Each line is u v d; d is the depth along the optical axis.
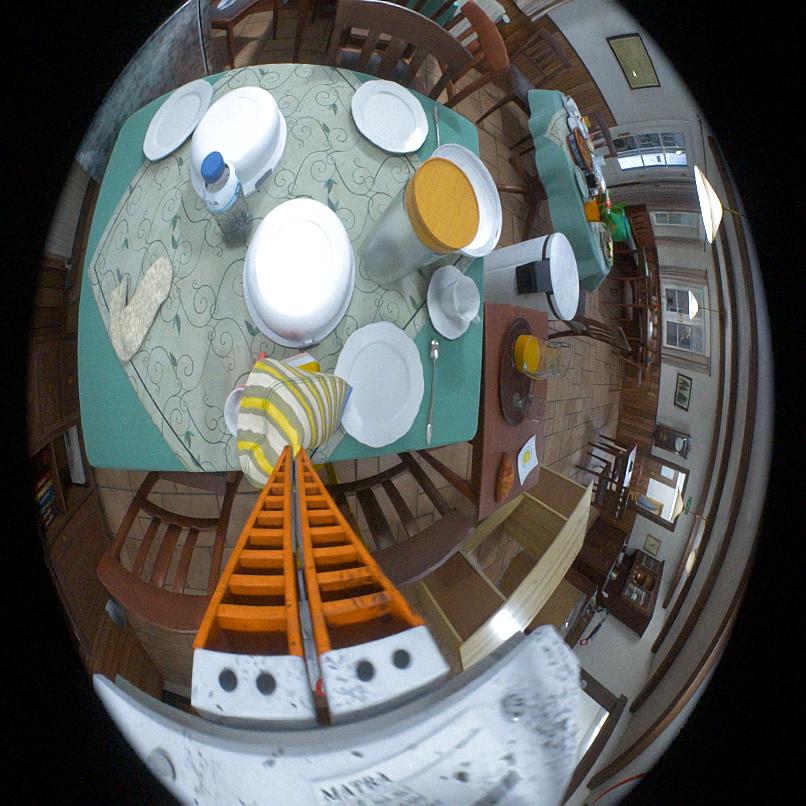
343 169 0.422
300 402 0.162
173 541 0.401
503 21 0.646
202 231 0.317
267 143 0.291
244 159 0.274
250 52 0.566
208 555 0.999
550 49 0.617
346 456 0.525
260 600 0.051
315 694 1.449
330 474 0.904
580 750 1.244
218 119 0.217
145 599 0.224
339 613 0.051
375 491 1.411
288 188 0.383
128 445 0.282
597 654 1.765
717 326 1.101
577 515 1.308
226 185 0.211
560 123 0.745
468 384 0.641
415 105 0.438
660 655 0.828
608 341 1.259
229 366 0.391
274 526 0.078
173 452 0.349
